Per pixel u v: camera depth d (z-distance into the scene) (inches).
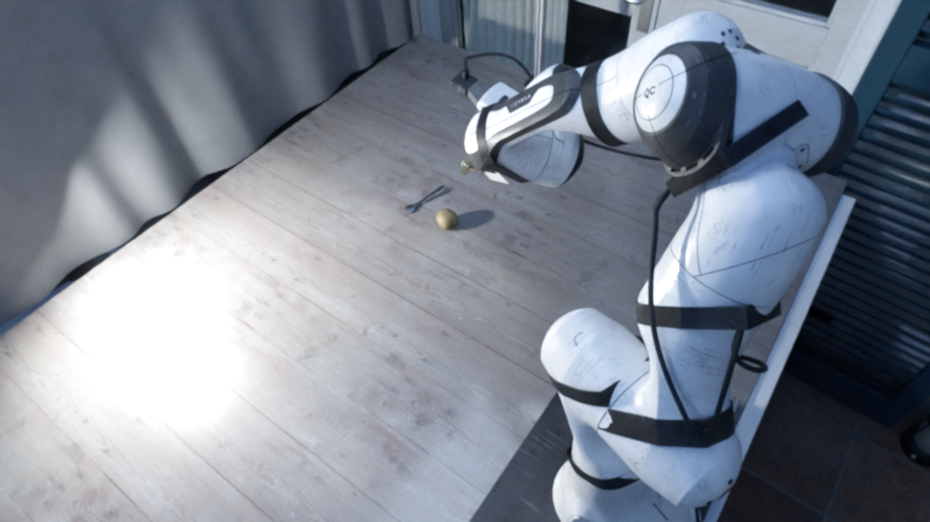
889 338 68.44
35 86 42.85
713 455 22.62
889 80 48.32
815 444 71.46
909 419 72.86
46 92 43.70
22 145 44.19
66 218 49.40
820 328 69.60
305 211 55.39
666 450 23.04
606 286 48.00
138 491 39.12
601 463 28.52
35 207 47.14
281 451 40.40
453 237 52.32
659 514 32.12
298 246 52.56
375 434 40.85
